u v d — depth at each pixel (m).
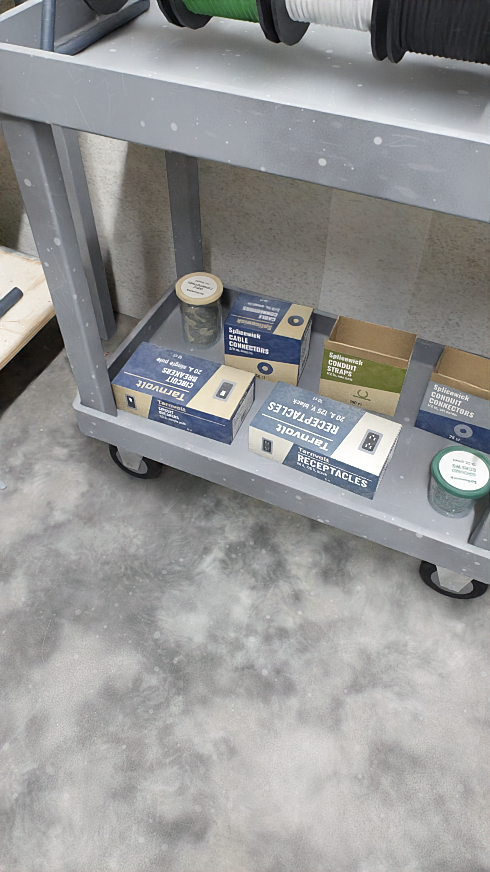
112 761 0.993
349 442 1.076
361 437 1.083
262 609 1.156
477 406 1.087
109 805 0.954
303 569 1.208
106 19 0.835
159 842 0.924
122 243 1.506
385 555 1.228
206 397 1.141
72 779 0.976
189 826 0.937
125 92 0.649
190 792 0.966
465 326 1.277
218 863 0.908
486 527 0.932
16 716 1.035
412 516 1.066
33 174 0.803
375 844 0.924
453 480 1.010
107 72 0.641
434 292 1.250
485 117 0.690
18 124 0.756
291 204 1.241
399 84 0.744
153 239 1.456
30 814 0.946
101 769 0.986
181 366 1.192
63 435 1.418
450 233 1.149
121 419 1.132
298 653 1.104
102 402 1.131
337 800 0.960
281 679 1.075
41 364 1.563
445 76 0.760
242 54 0.801
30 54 0.663
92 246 1.418
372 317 1.356
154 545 1.240
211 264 1.438
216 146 0.650
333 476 1.089
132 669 1.085
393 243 1.210
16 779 0.976
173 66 0.776
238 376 1.176
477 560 0.972
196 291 1.244
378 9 0.618
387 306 1.320
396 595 1.174
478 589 1.107
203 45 0.820
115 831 0.933
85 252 1.417
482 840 0.928
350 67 0.776
